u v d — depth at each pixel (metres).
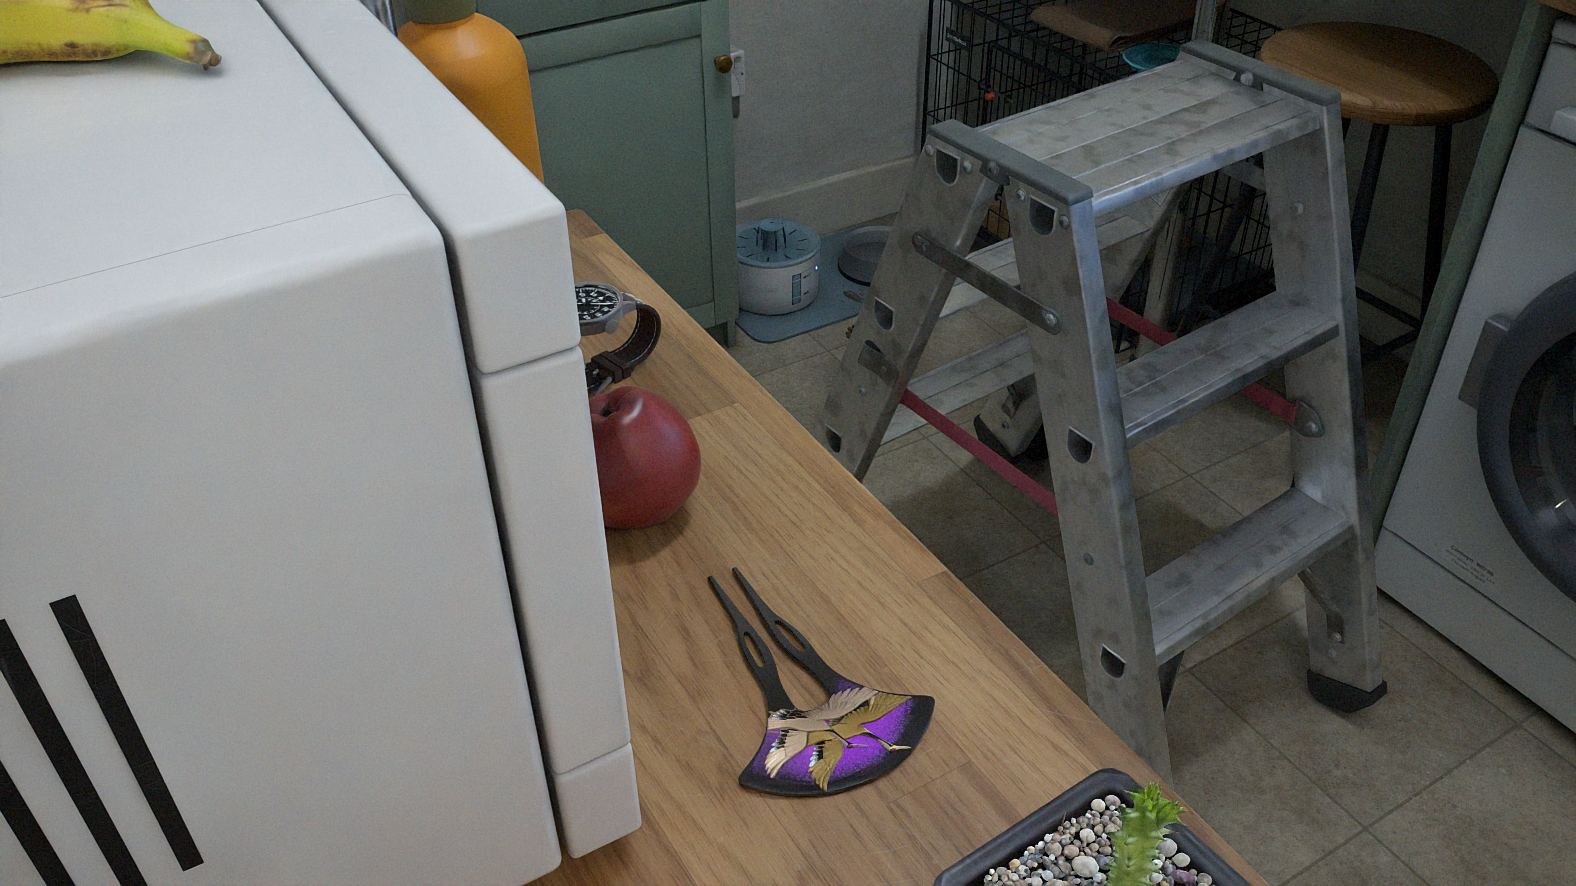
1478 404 1.569
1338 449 1.536
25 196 0.323
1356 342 1.486
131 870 0.357
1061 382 1.303
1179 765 1.632
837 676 0.547
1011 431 2.050
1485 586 1.691
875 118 2.666
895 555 0.611
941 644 0.566
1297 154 1.433
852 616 0.580
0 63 0.390
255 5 0.435
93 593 0.307
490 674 0.391
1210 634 1.812
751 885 0.471
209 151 0.342
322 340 0.304
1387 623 1.825
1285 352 1.424
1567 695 1.634
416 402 0.327
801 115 2.565
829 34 2.498
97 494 0.294
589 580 0.392
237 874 0.380
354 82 0.383
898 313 1.493
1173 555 1.942
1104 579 1.362
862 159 2.705
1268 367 1.411
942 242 1.378
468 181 0.330
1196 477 2.088
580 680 0.414
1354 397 1.502
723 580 0.599
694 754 0.519
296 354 0.303
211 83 0.379
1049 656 1.783
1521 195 1.474
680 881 0.473
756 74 2.460
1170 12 2.324
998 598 1.873
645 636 0.571
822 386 2.296
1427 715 1.690
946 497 2.053
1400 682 1.737
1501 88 1.424
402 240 0.304
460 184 0.328
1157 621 1.430
